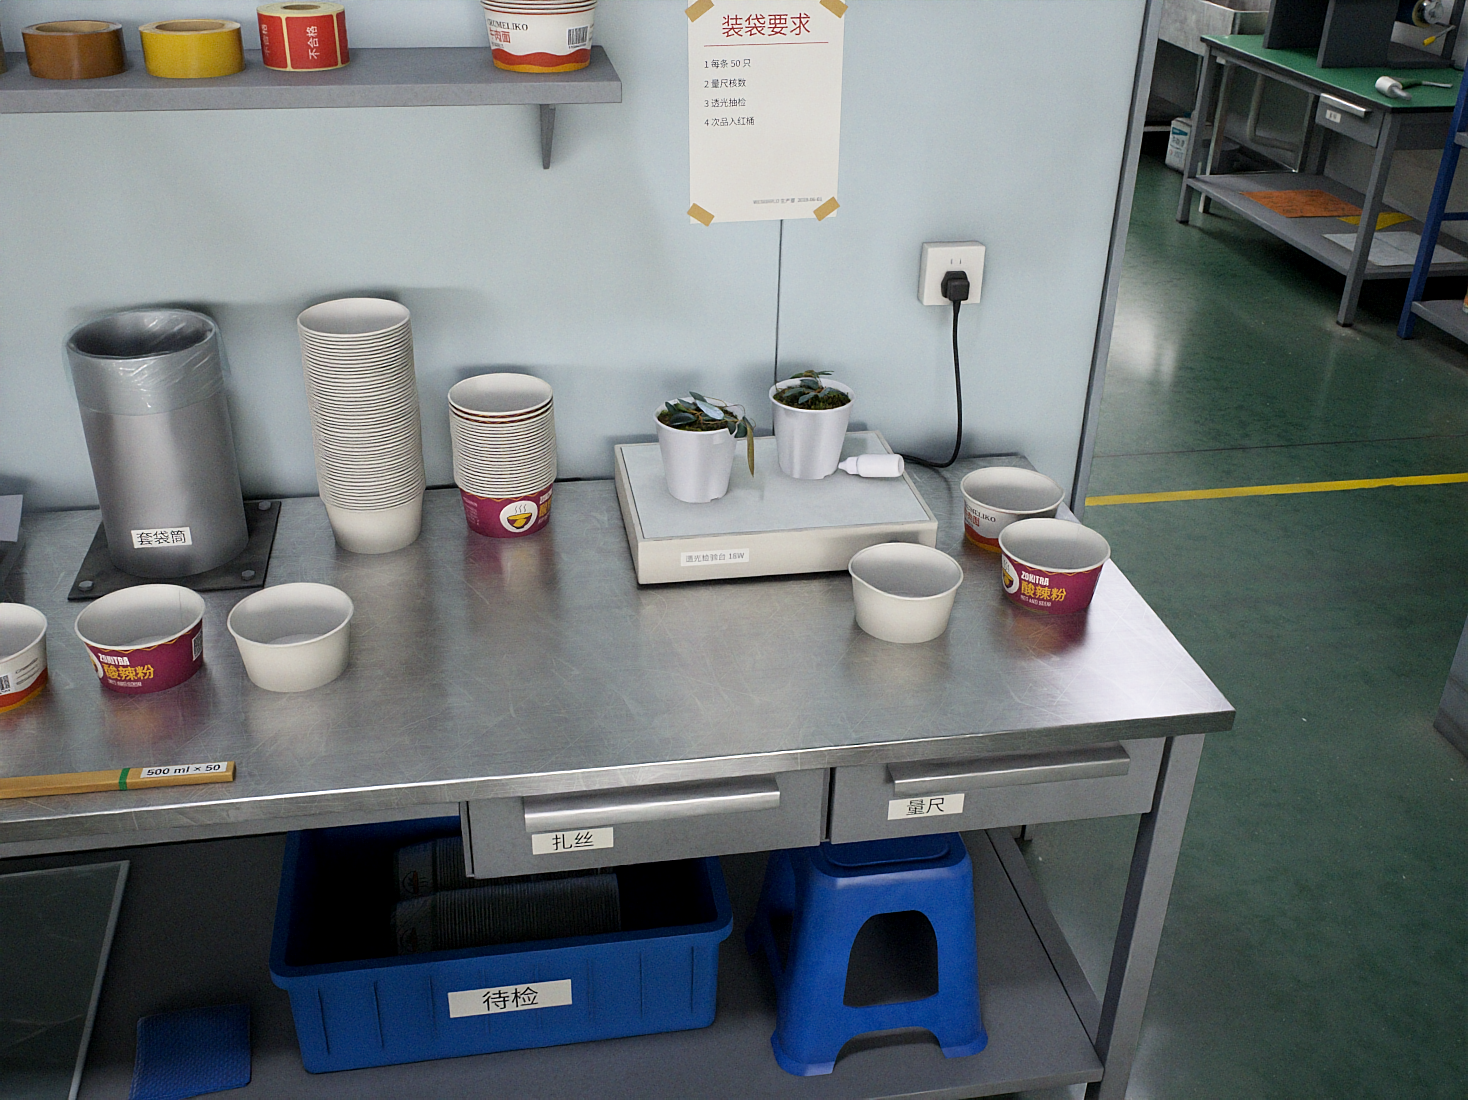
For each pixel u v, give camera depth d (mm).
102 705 1623
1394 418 4440
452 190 1932
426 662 1711
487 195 1943
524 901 2045
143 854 2293
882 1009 1918
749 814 1631
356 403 1822
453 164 1915
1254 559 3631
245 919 2170
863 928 2176
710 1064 1944
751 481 1997
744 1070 1937
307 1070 1914
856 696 1665
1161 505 3888
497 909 2038
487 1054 1953
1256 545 3697
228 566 1892
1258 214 5715
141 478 1793
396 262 1965
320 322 1879
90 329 1827
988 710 1645
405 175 1912
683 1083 1916
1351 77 5203
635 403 2125
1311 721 3016
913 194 2043
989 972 2102
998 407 2231
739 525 1882
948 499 2115
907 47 1942
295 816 1503
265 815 1496
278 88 1609
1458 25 5342
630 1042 1975
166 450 1784
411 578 1885
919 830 1686
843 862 1858
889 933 2168
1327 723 3011
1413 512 3878
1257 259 5859
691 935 1882
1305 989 2352
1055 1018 2027
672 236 2013
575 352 2071
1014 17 1947
